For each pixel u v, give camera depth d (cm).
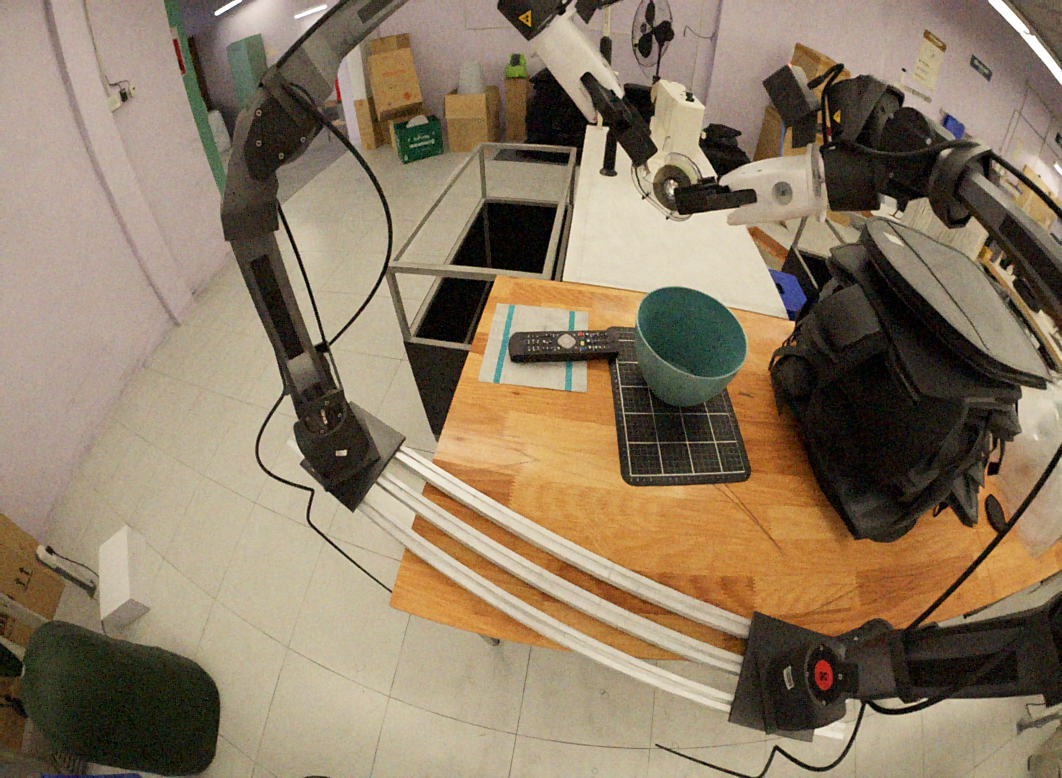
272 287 29.2
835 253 44.7
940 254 36.4
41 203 74.8
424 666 92.0
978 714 44.4
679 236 93.1
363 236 244.6
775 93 24.9
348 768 69.1
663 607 39.1
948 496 31.8
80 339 115.4
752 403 58.8
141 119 128.1
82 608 71.5
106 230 124.0
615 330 69.5
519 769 74.0
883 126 18.1
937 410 27.0
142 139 133.7
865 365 38.9
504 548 43.0
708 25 272.0
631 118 33.9
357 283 208.7
